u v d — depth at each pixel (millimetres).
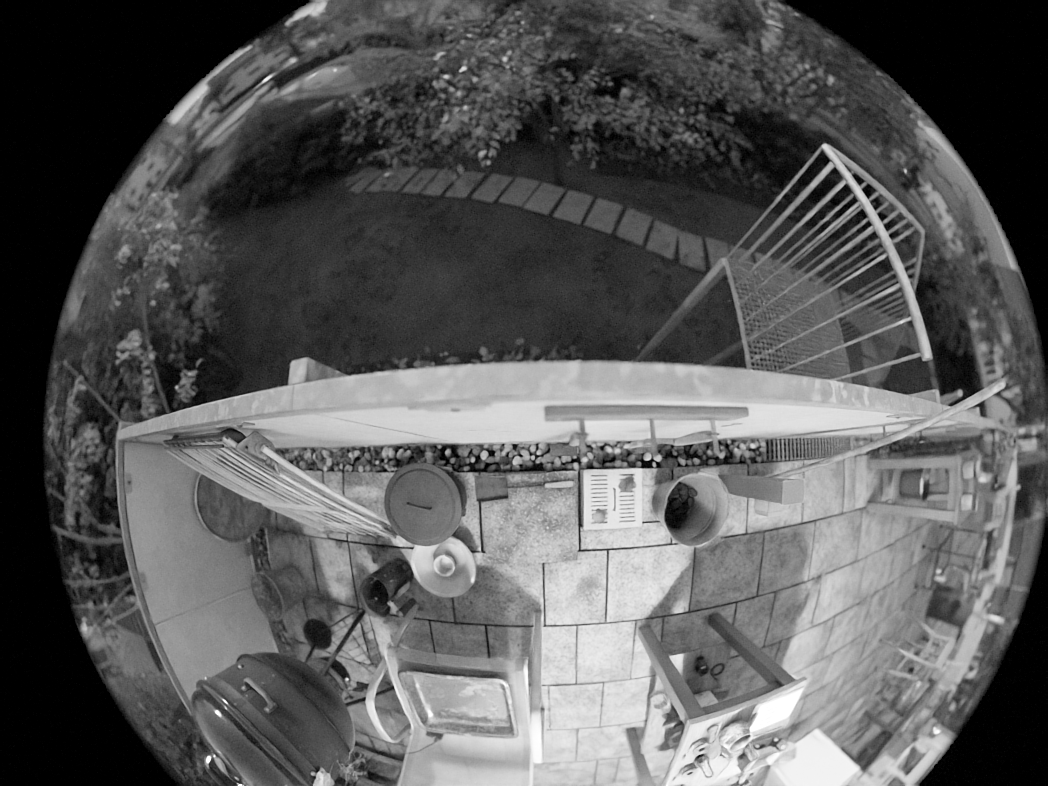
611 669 1301
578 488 1392
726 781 567
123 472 376
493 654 1306
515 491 1307
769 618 1309
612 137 4492
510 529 1299
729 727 562
